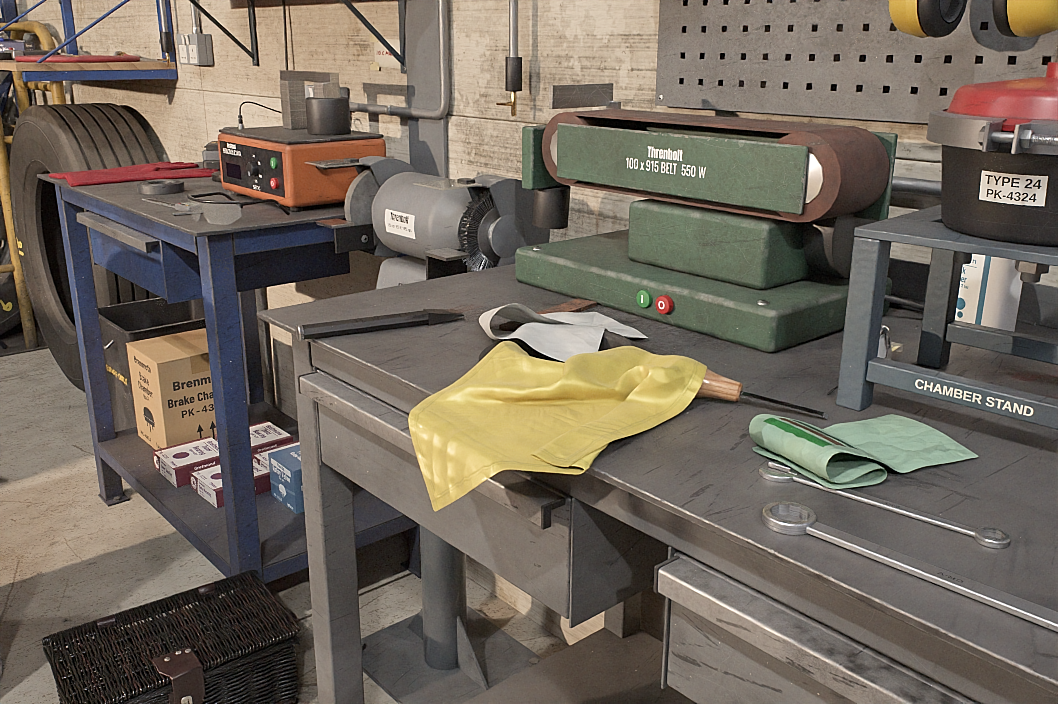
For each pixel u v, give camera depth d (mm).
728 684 742
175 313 3093
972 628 559
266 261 2086
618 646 1730
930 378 832
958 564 627
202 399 2507
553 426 842
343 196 1946
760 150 1073
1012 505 708
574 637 2007
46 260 3607
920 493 726
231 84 2726
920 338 1009
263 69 2560
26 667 1957
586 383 875
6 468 2861
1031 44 1087
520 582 930
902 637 614
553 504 841
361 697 1368
